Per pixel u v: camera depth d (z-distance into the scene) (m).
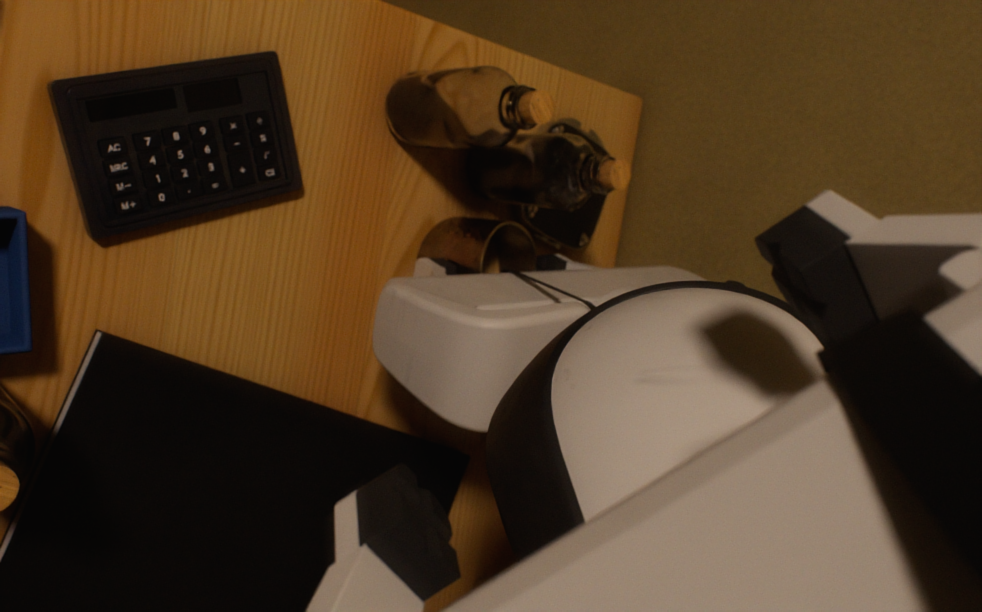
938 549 0.078
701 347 0.184
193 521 0.396
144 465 0.377
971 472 0.076
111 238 0.363
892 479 0.086
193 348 0.394
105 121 0.346
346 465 0.447
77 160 0.341
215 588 0.409
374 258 0.450
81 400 0.355
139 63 0.359
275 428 0.416
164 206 0.367
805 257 0.133
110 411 0.364
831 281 0.134
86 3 0.342
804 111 0.484
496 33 0.697
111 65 0.352
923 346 0.094
